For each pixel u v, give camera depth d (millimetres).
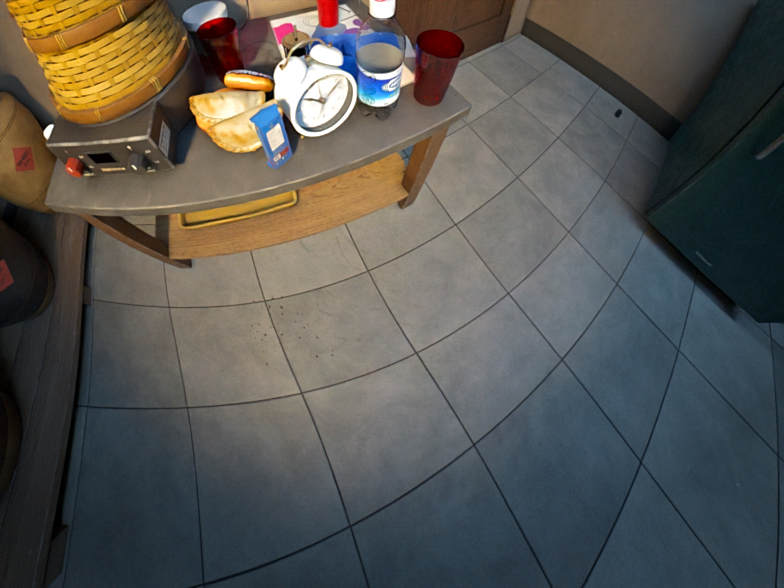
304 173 317
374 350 243
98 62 246
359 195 585
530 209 538
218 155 335
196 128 377
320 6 636
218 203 273
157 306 268
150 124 268
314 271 472
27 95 470
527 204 558
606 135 672
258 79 406
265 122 278
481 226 539
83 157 218
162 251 356
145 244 317
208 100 358
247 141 335
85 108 237
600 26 920
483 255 451
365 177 634
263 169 320
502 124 880
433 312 326
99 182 241
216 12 538
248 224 498
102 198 219
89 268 272
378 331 297
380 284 429
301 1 764
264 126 275
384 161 678
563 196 532
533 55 1240
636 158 503
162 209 242
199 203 260
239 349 219
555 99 934
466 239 514
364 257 509
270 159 307
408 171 558
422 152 483
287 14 734
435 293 379
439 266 454
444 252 491
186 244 412
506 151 765
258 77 409
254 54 569
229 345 224
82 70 233
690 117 353
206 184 288
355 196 582
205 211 508
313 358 223
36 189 295
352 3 783
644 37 678
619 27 814
